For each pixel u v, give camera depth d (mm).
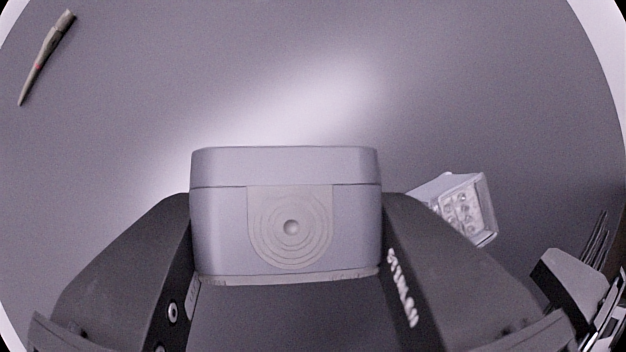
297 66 213
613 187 263
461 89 226
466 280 66
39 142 186
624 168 277
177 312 67
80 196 192
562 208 238
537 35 244
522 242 230
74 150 192
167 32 204
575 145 245
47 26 185
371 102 217
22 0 131
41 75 186
